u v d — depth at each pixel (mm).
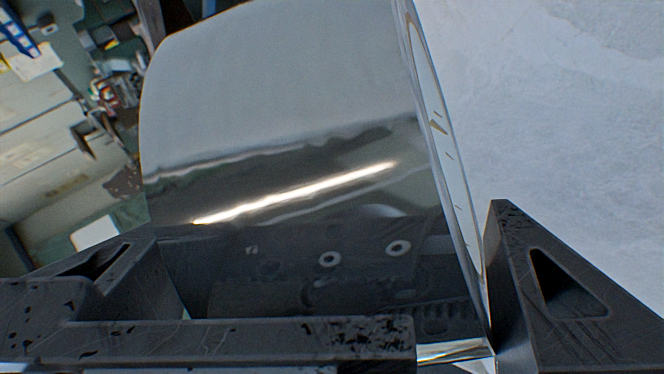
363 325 77
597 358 95
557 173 468
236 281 112
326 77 103
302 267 107
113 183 4150
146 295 111
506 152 520
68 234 5322
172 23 1694
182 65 123
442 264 100
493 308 128
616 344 96
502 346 121
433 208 97
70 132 3633
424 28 533
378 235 101
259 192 106
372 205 100
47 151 3844
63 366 79
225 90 112
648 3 311
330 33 106
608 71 362
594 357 95
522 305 104
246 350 76
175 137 114
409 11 150
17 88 2702
